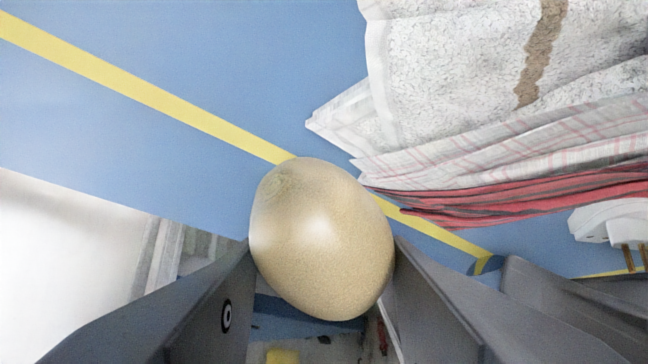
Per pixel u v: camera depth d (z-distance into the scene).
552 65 0.138
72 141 0.230
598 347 0.066
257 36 0.159
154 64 0.174
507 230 0.335
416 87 0.152
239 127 0.214
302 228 0.105
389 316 0.166
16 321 0.378
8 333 0.371
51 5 0.147
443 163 0.179
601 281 0.224
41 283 0.402
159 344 0.067
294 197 0.109
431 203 0.222
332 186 0.115
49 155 0.245
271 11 0.148
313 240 0.105
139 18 0.152
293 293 0.110
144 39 0.161
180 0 0.145
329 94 0.189
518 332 0.071
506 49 0.131
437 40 0.134
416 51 0.139
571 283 0.117
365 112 0.183
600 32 0.122
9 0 0.145
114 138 0.227
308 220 0.106
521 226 0.327
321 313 0.115
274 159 0.242
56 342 0.396
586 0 0.113
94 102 0.198
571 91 0.141
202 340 0.083
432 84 0.149
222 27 0.155
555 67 0.139
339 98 0.187
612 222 0.254
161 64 0.174
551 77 0.143
